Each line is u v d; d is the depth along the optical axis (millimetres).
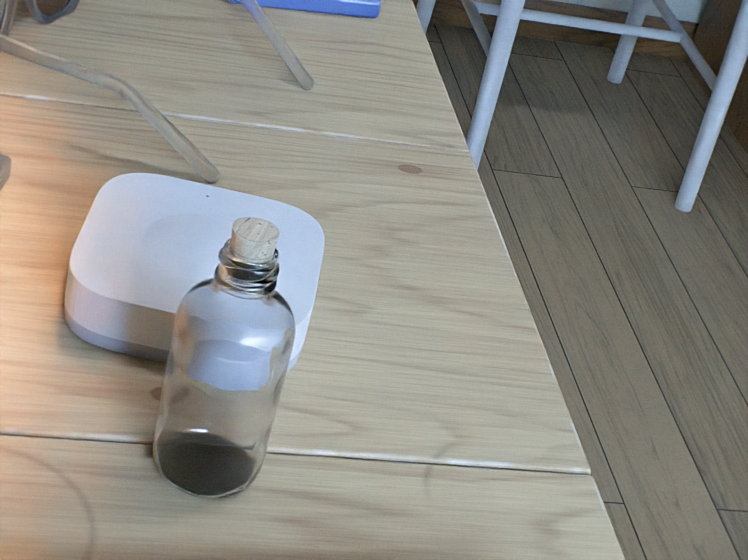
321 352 592
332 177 708
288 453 540
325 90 781
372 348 602
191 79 758
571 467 568
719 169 2543
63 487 498
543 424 586
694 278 2220
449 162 746
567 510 546
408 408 575
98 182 658
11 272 590
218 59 783
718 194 2465
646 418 1901
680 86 2798
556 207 2305
